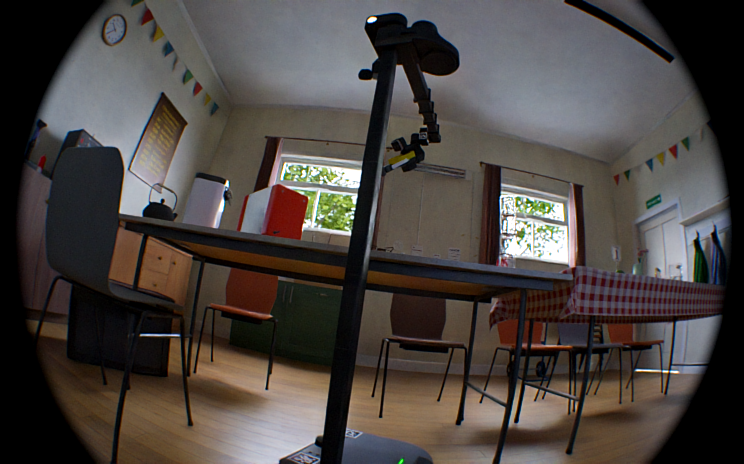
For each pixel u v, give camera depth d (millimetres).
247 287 2215
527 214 3945
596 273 955
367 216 678
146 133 2488
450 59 819
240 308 2121
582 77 2692
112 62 1696
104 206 550
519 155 4115
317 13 2596
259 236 1001
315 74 3561
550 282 1019
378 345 3482
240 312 1765
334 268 1355
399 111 4137
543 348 1613
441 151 4092
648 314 930
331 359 3063
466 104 3743
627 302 946
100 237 548
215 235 1044
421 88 981
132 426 651
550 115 3518
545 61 2677
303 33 2883
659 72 2038
